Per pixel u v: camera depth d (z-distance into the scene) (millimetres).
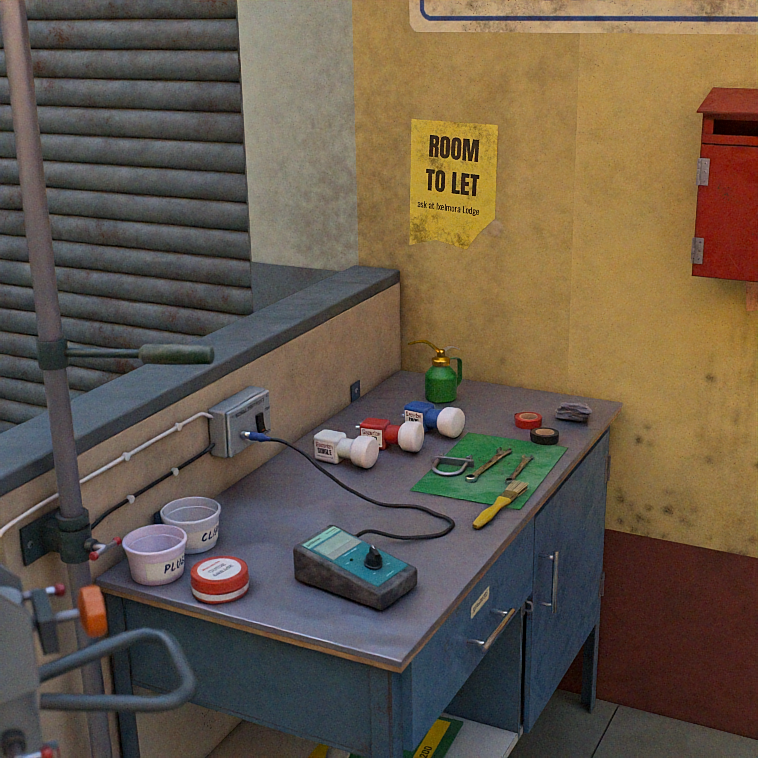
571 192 2433
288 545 1912
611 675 2755
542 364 2587
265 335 2211
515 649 2169
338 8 2546
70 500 1643
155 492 1941
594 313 2493
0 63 3144
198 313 3102
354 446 2178
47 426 1786
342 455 2206
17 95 1453
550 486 2109
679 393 2461
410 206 2615
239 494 2103
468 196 2542
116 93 2996
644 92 2300
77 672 1819
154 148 2997
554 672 2357
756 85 2199
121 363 3278
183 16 2842
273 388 2240
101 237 3172
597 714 2735
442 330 2677
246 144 2764
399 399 2551
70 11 2986
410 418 2363
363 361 2573
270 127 2720
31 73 1456
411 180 2594
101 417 1817
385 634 1649
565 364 2561
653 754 2590
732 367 2390
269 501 2073
